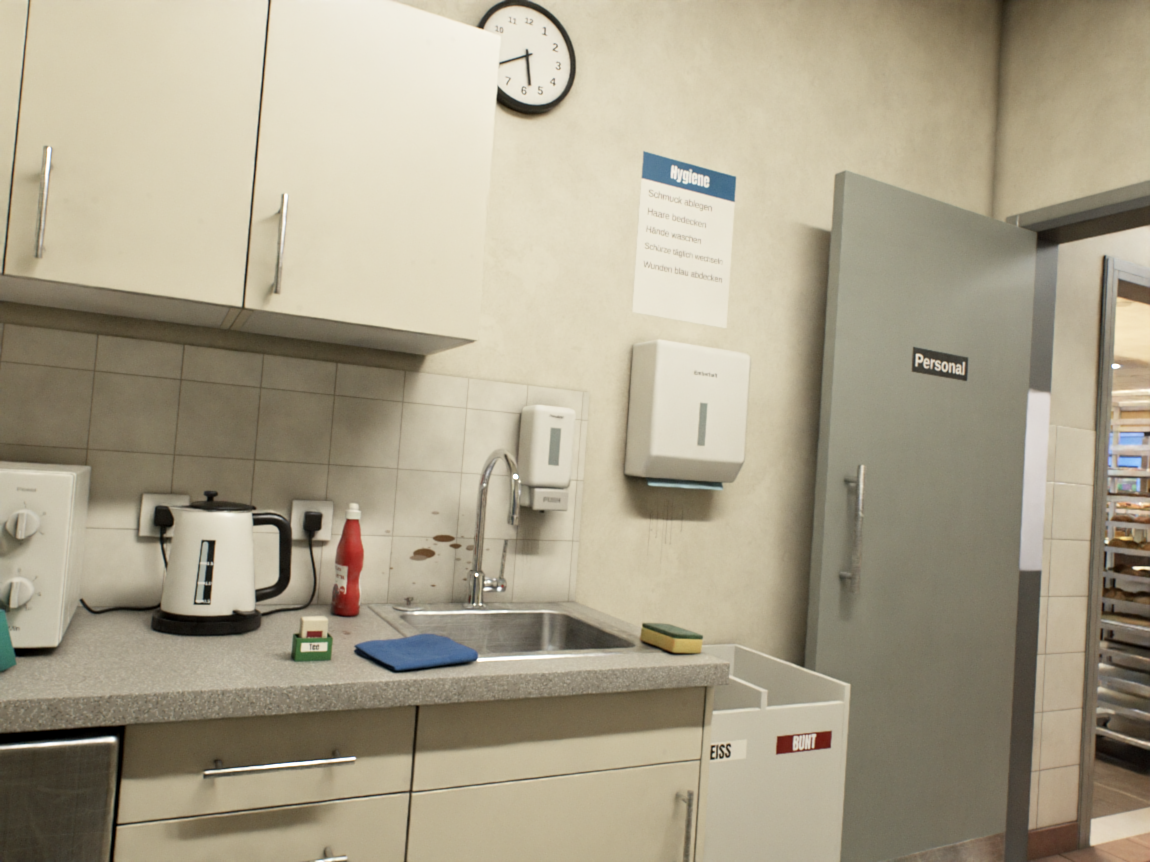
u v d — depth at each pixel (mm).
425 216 1539
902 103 2562
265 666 1244
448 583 1899
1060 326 2919
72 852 1037
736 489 2276
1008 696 2523
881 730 2257
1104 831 3133
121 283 1316
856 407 2206
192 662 1237
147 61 1332
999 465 2498
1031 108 2650
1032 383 2643
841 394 2179
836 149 2440
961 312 2411
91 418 1579
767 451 2325
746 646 2292
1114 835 3102
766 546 2323
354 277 1480
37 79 1265
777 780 1801
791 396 2364
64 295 1400
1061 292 2921
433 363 1889
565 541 2033
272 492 1727
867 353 2225
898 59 2554
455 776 1305
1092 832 3115
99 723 1051
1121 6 2418
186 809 1132
